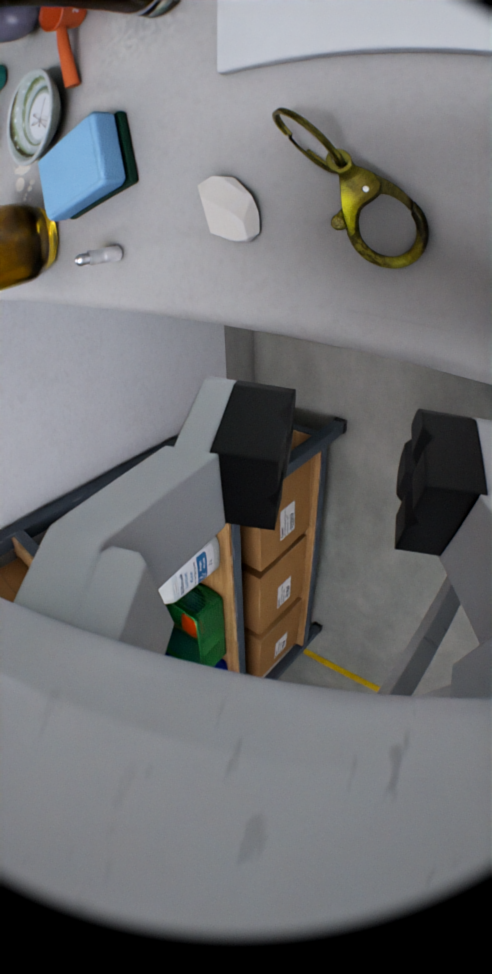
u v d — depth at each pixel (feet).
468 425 0.205
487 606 0.180
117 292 1.049
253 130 0.638
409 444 0.242
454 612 2.202
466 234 0.508
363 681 5.584
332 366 4.101
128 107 0.778
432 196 0.515
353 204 0.539
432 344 0.614
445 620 2.144
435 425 0.206
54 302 1.323
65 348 2.957
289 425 0.228
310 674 6.359
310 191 0.632
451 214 0.509
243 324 0.858
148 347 3.552
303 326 0.757
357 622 5.208
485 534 0.177
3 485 2.848
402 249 0.581
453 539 0.204
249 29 0.511
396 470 4.067
